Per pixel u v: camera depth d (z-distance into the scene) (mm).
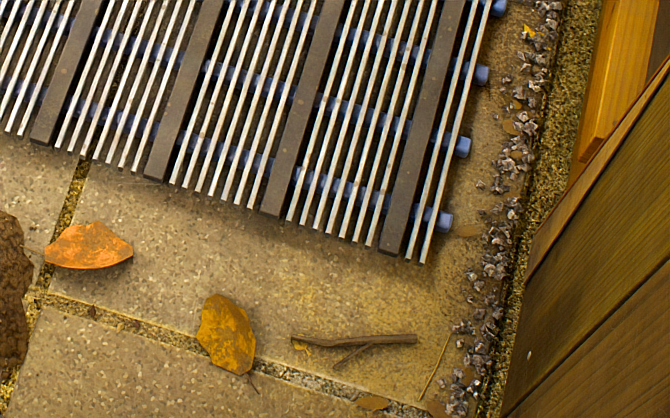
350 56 1221
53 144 1212
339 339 1138
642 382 722
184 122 1221
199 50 1223
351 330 1146
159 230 1181
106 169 1203
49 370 1132
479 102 1230
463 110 1202
